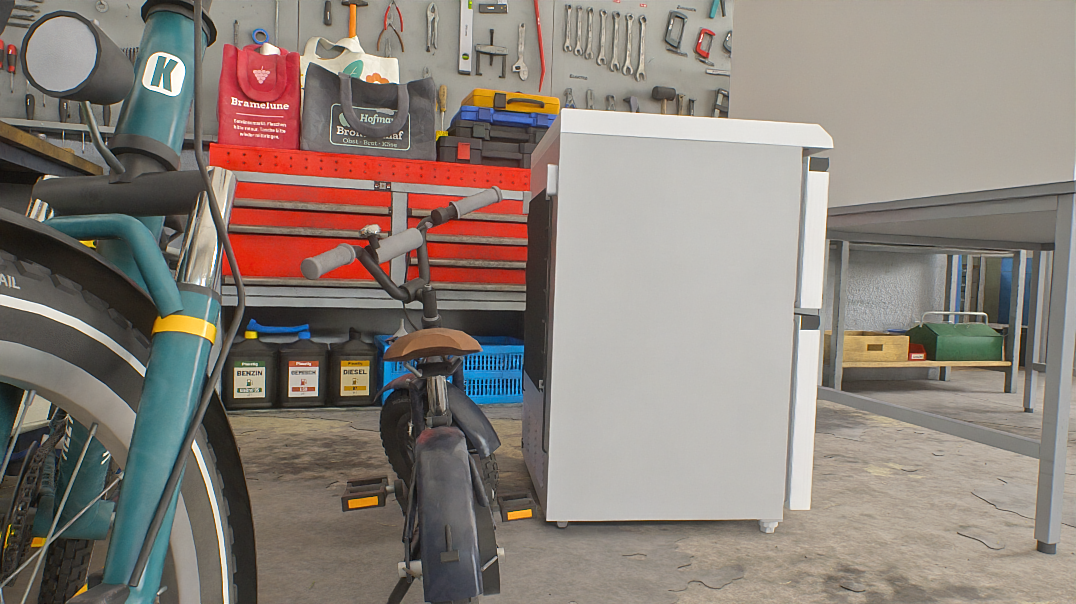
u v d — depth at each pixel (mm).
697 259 1436
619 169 1406
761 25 2394
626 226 1414
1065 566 1372
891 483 1895
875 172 1878
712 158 1428
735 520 1564
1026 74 1473
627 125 1402
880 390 3511
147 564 375
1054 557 1415
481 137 2685
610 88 3258
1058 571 1346
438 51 3008
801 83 2182
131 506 381
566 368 1416
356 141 2554
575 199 1399
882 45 1862
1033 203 1470
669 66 3343
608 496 1441
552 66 3167
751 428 1470
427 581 746
